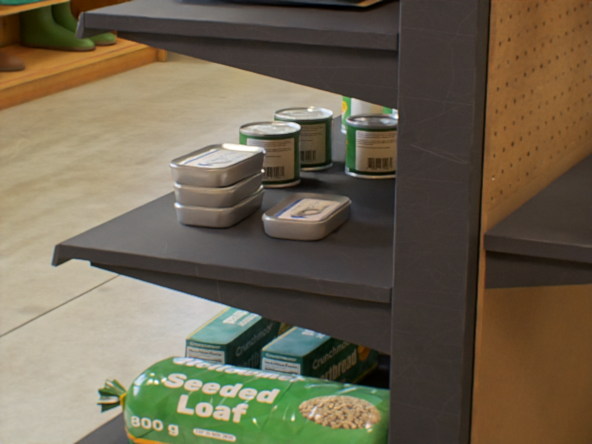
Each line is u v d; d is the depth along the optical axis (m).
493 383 1.544
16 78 5.356
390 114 1.921
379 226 1.691
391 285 1.498
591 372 1.910
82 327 3.256
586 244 1.401
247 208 1.710
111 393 1.770
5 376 2.993
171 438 1.697
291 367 1.806
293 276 1.529
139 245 1.623
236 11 1.532
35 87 5.482
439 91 1.390
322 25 1.449
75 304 3.396
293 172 1.850
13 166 4.575
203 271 1.570
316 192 1.827
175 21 1.493
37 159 4.657
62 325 3.268
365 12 1.526
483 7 1.363
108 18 1.521
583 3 1.623
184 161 1.692
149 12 1.526
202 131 5.016
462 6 1.357
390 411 1.515
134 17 1.509
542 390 1.716
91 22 1.530
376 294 1.499
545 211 1.506
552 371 1.742
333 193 1.822
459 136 1.396
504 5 1.393
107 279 3.562
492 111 1.409
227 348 1.839
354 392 1.661
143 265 1.596
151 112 5.294
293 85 5.746
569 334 1.784
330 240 1.641
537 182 1.573
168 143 4.856
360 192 1.827
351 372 1.928
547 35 1.525
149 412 1.697
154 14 1.514
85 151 4.754
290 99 5.502
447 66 1.380
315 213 1.659
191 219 1.683
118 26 1.520
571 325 1.786
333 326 1.546
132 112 5.294
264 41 1.478
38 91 5.502
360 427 1.610
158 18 1.499
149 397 1.698
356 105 2.093
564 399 1.810
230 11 1.532
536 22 1.487
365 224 1.698
